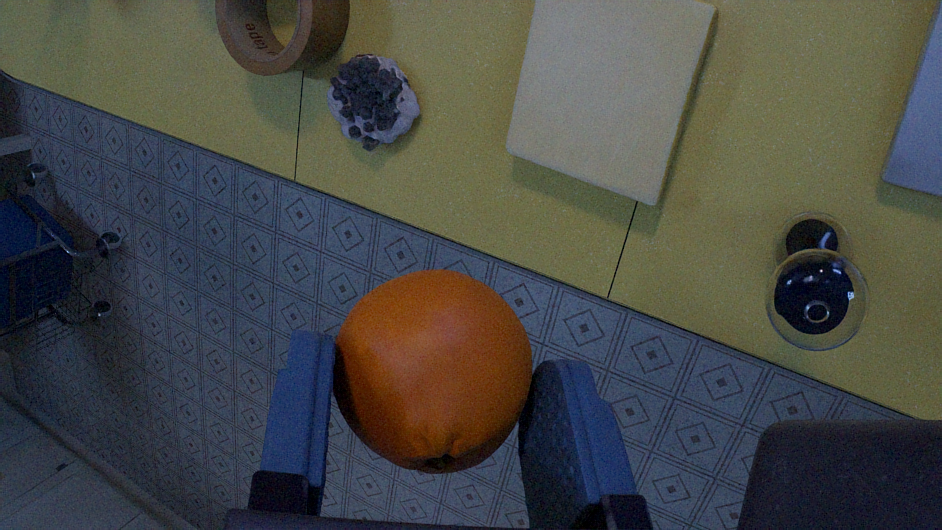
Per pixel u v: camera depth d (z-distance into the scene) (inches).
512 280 55.25
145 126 25.92
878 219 14.89
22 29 27.95
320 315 67.21
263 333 72.49
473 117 19.07
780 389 47.56
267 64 19.50
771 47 14.74
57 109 77.47
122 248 80.28
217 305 74.71
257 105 22.69
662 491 55.61
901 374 15.81
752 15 14.68
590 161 16.90
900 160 13.70
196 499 94.10
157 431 92.28
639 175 16.40
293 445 5.26
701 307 17.86
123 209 77.37
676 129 15.59
